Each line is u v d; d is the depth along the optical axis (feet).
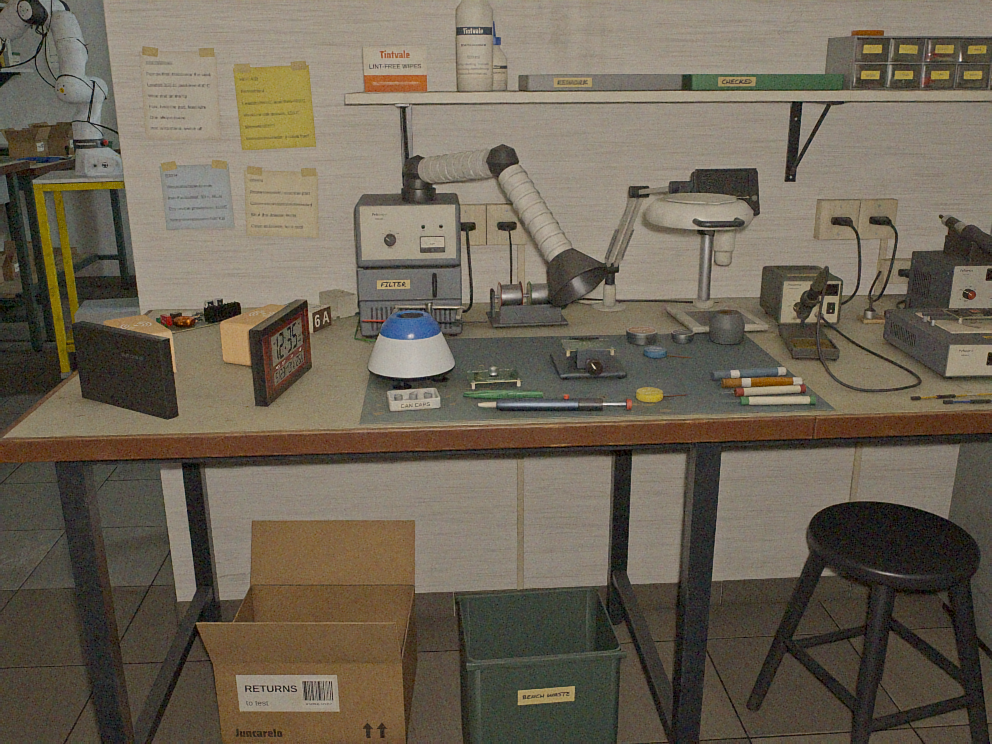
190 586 7.107
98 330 4.426
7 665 6.731
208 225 6.275
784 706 6.253
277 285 6.445
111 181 11.990
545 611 5.876
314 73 6.037
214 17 5.894
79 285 19.025
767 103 6.284
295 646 5.572
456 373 4.972
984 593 6.734
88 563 4.558
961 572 5.084
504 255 6.485
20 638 7.059
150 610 7.436
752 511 7.227
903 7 6.149
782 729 6.031
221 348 5.483
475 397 4.573
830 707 6.237
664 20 6.078
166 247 6.315
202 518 6.692
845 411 4.393
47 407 4.513
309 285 6.459
